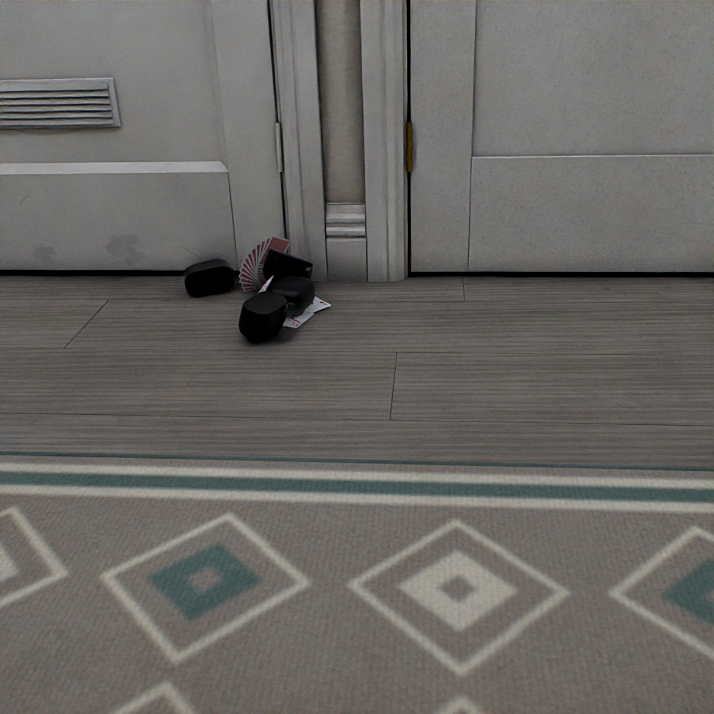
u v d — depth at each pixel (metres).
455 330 1.172
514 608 0.671
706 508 0.781
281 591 0.697
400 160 1.266
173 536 0.768
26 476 0.864
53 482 0.853
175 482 0.846
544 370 1.054
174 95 1.270
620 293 1.277
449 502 0.802
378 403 0.991
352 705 0.590
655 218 1.284
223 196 1.326
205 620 0.670
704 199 1.264
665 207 1.275
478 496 0.809
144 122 1.293
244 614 0.674
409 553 0.736
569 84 1.210
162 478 0.853
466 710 0.583
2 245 1.399
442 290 1.310
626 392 0.997
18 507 0.816
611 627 0.650
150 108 1.282
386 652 0.633
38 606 0.690
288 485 0.835
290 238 1.341
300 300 1.205
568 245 1.316
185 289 1.347
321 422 0.955
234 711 0.588
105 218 1.361
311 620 0.666
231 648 0.642
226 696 0.600
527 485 0.823
